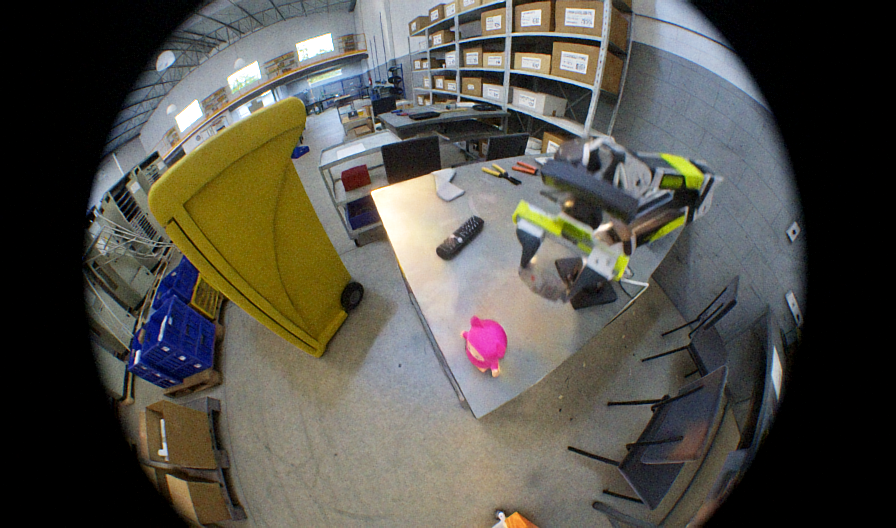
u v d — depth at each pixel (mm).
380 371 1138
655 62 521
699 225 835
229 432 718
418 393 1059
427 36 1968
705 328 532
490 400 331
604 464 661
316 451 799
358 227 1682
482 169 815
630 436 721
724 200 555
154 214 202
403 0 2382
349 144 1421
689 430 222
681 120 633
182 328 713
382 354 1203
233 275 551
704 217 771
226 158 388
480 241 568
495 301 455
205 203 381
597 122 1352
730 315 624
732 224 535
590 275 239
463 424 944
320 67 6356
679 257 1092
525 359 373
